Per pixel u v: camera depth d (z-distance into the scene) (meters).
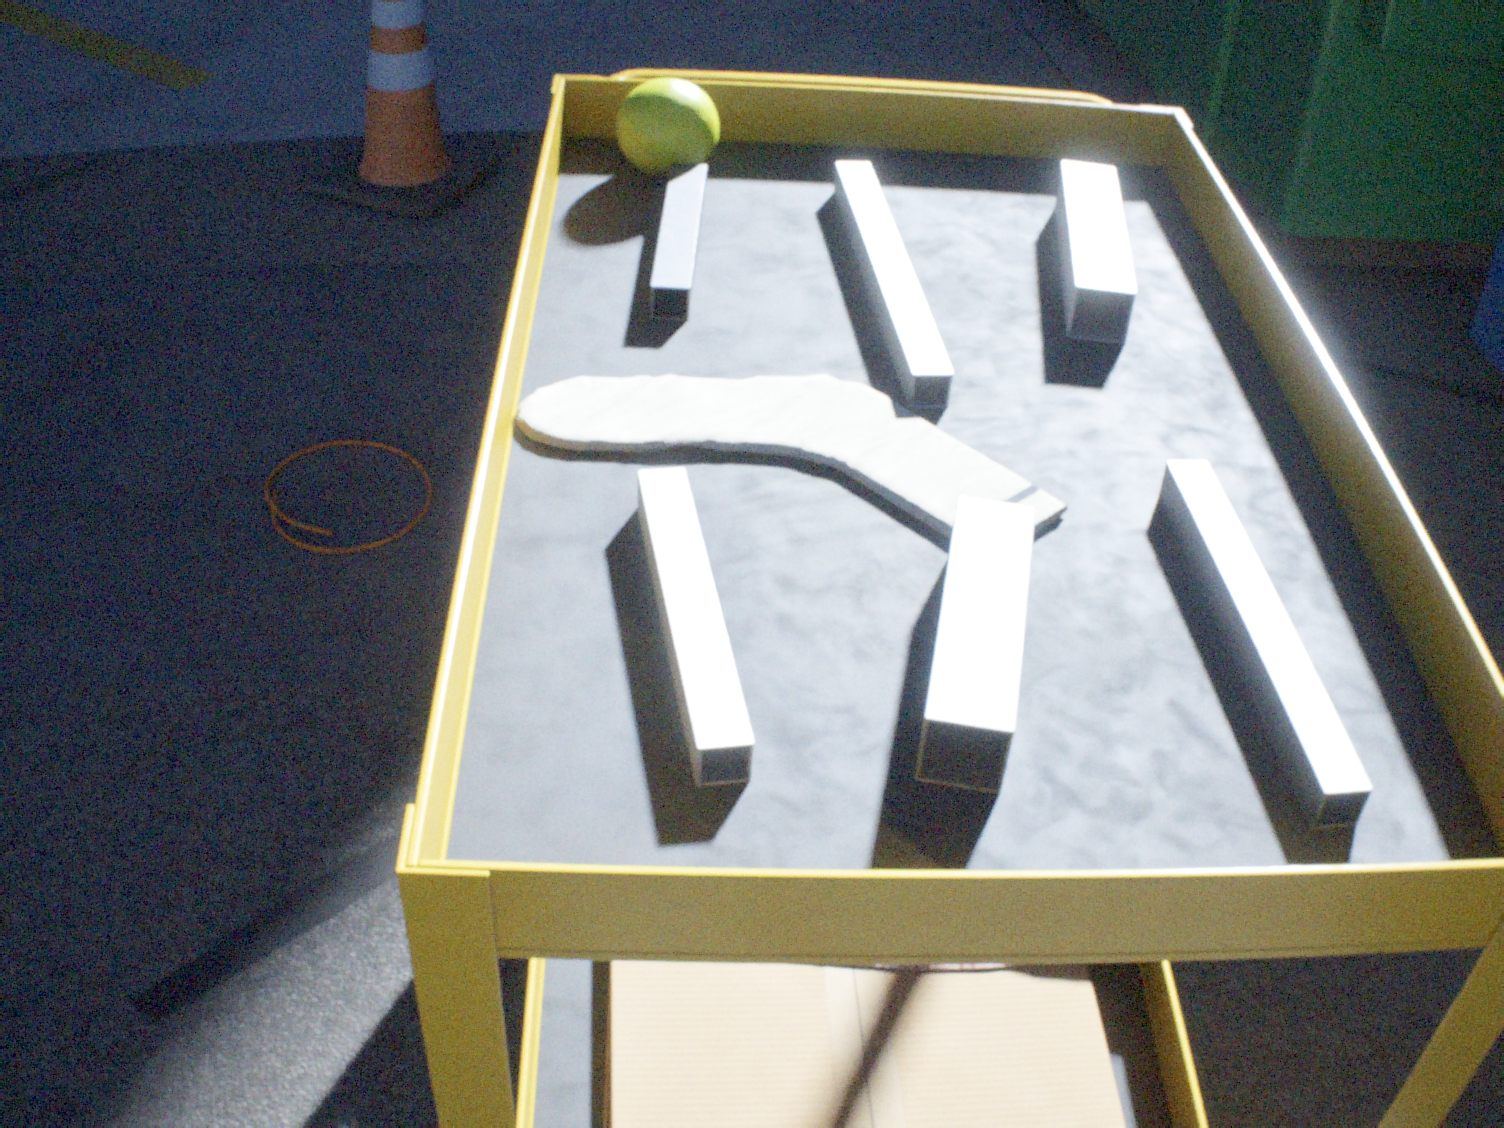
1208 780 0.739
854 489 0.904
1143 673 0.796
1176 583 0.854
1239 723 0.770
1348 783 0.706
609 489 0.891
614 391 0.956
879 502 0.896
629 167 1.220
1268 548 0.884
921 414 0.969
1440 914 0.652
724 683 0.738
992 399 0.987
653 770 0.726
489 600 0.812
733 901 0.625
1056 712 0.771
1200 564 0.854
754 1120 1.137
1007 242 1.157
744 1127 1.131
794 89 1.243
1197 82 2.825
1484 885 0.642
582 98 1.242
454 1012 0.664
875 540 0.869
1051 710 0.771
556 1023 1.221
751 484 0.902
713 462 0.917
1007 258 1.137
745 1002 1.221
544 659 0.780
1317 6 2.341
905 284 1.045
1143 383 1.014
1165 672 0.797
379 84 2.653
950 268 1.119
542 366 0.988
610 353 1.003
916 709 0.767
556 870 0.613
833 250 1.129
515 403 0.955
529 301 1.026
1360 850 0.707
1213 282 1.132
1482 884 0.641
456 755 0.726
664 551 0.812
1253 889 0.634
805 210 1.177
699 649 0.755
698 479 0.903
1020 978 1.251
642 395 0.953
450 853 0.680
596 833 0.694
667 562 0.805
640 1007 1.211
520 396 0.960
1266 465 0.950
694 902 0.625
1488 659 0.741
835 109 1.254
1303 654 0.776
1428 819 0.723
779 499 0.893
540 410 0.935
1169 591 0.849
